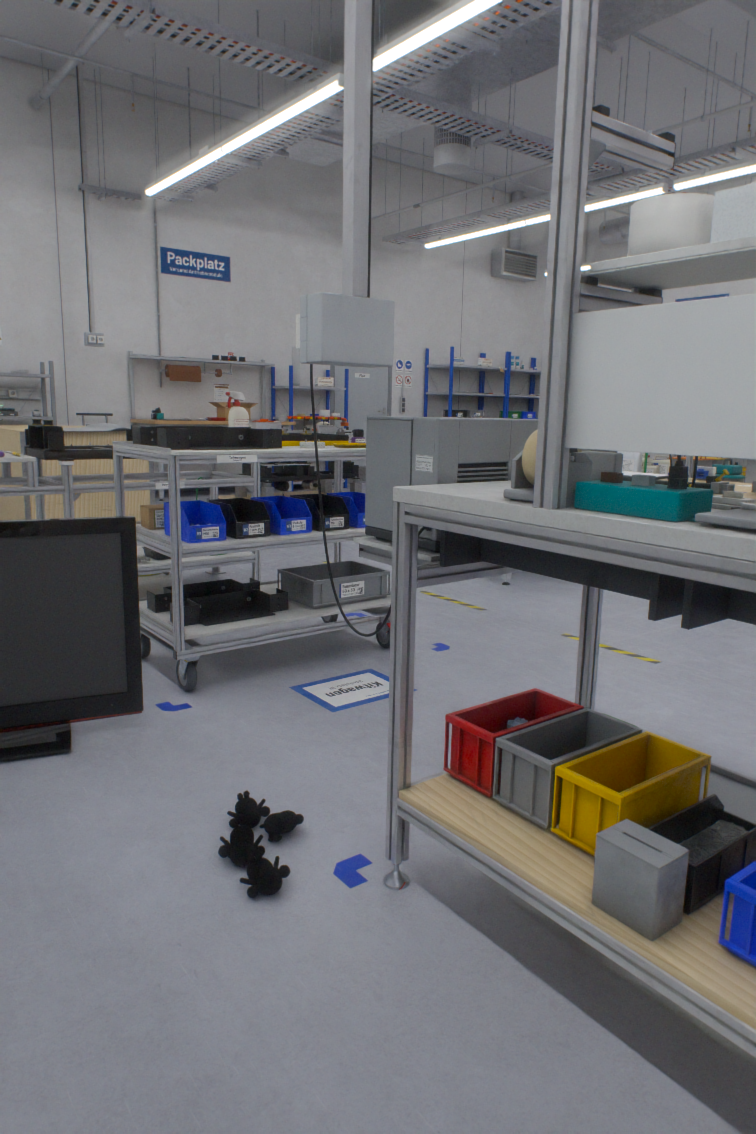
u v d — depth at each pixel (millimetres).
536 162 10698
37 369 8454
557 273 1199
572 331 1217
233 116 9246
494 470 1795
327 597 3222
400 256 11133
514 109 8028
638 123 9196
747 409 1007
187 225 9194
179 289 9261
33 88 7994
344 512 3195
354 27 1519
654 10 5291
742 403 1012
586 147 1171
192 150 9086
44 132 8121
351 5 1520
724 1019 1097
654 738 1630
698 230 1144
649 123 9189
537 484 1274
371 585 3355
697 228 1144
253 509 3047
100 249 8646
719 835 1473
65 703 2441
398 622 1615
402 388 11520
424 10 6713
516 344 12841
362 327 1641
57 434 3780
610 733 1720
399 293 11228
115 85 8423
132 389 9039
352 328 1626
